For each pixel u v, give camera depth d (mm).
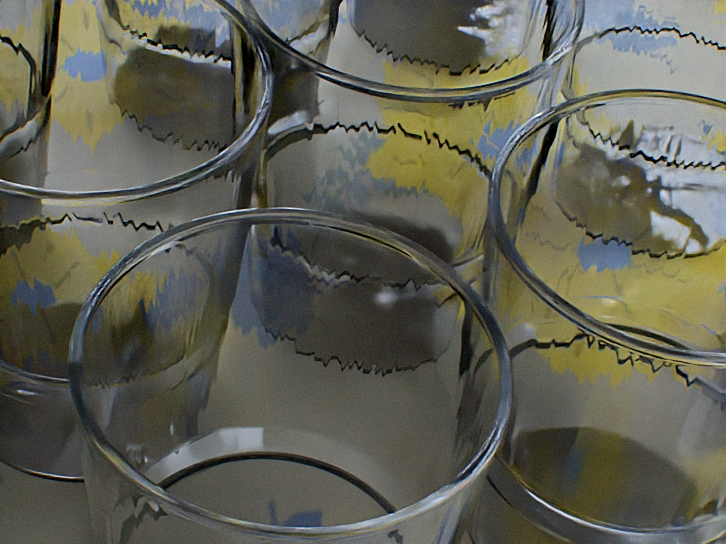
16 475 429
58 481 429
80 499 426
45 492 426
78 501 425
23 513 421
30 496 425
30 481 428
